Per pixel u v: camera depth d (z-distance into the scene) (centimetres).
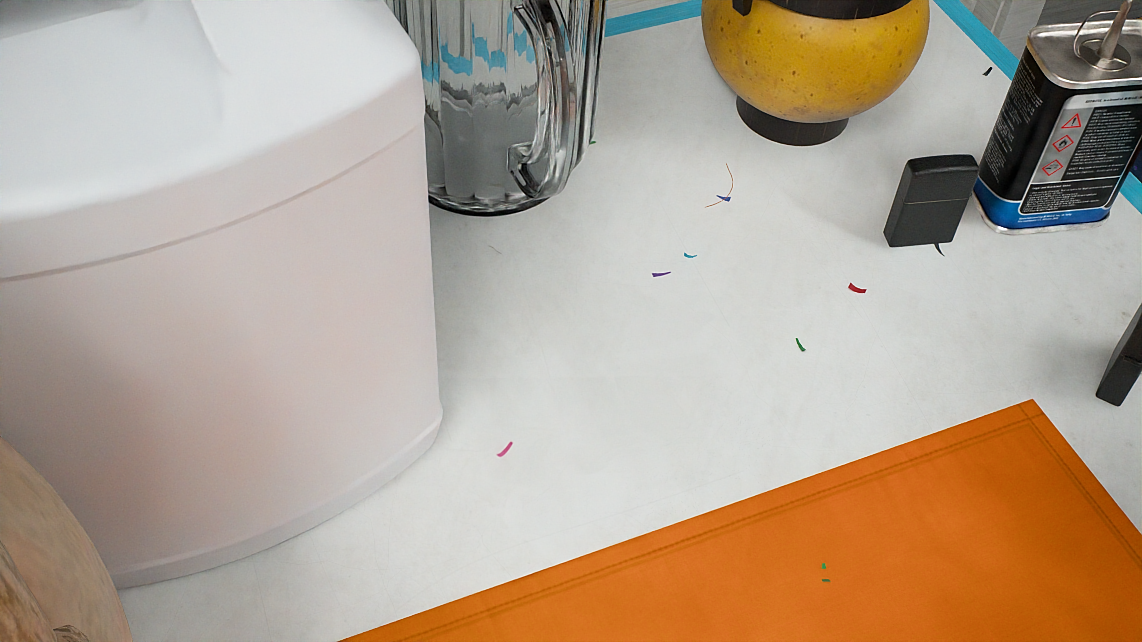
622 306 66.1
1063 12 188.8
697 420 61.6
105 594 33.2
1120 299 67.9
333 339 48.1
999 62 80.7
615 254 68.5
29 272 39.0
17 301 39.9
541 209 70.4
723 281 67.5
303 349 47.3
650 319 65.6
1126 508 59.3
